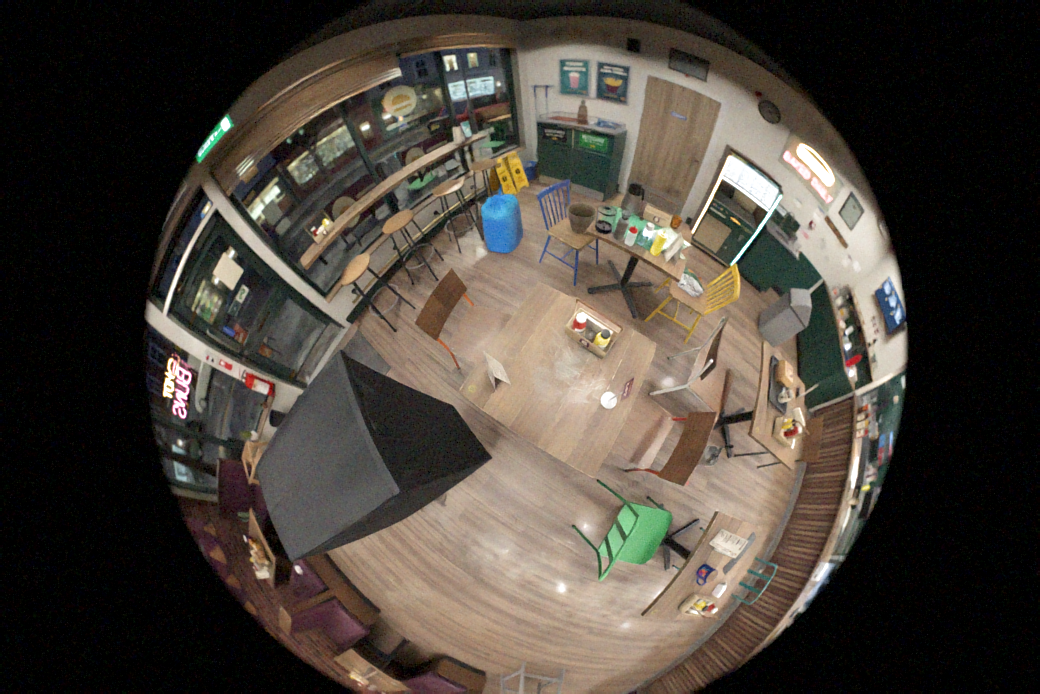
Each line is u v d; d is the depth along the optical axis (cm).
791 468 55.6
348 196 220.8
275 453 42.8
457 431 121.1
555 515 132.2
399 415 71.2
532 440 86.6
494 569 115.0
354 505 38.6
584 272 209.9
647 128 158.2
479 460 115.0
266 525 70.8
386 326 203.7
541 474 145.4
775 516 82.6
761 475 111.6
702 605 29.7
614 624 76.8
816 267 98.5
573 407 90.6
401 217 157.7
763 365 86.3
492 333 140.1
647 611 43.5
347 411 49.1
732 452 129.8
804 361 128.0
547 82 154.0
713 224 175.6
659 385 162.5
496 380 97.4
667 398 157.7
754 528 49.0
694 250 219.7
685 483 67.7
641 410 115.0
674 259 118.0
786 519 70.3
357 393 53.2
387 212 303.1
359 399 52.4
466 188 243.5
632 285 194.6
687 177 183.5
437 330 122.6
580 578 107.0
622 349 98.6
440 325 124.5
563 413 89.9
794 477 92.9
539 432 87.7
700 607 29.3
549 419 89.4
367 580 98.4
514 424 89.6
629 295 190.6
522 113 209.3
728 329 175.3
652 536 84.4
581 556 116.0
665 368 167.4
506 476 146.3
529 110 210.8
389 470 43.4
